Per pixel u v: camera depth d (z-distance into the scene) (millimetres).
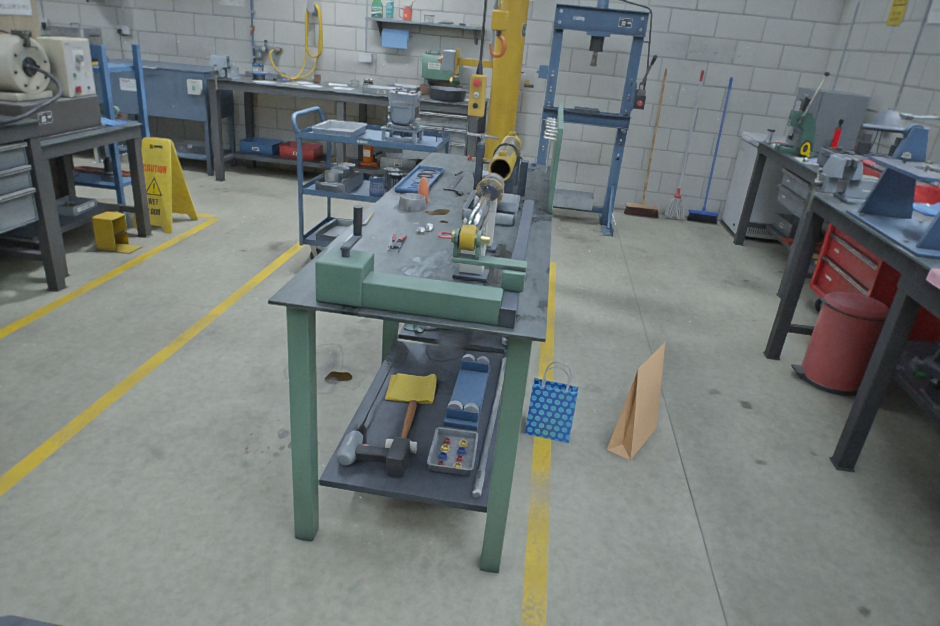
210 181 5768
